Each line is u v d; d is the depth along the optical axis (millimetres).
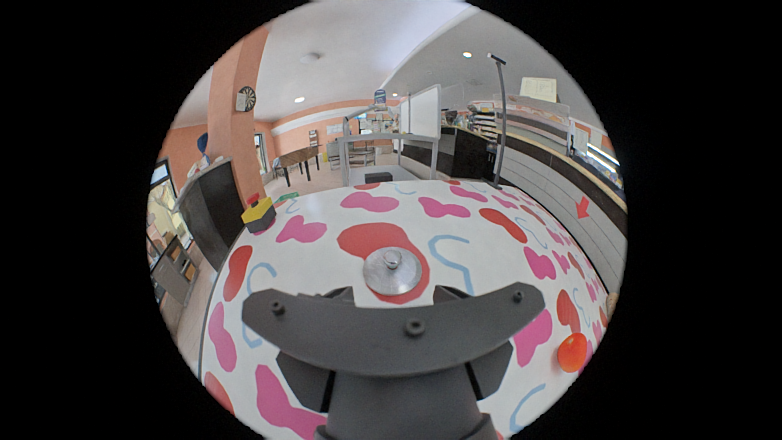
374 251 179
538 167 366
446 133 1267
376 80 2173
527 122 320
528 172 468
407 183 382
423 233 207
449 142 1296
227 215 494
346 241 194
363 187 358
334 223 229
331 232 210
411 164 2440
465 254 170
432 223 227
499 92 786
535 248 160
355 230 213
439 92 848
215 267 475
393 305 121
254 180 832
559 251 131
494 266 147
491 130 1942
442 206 276
